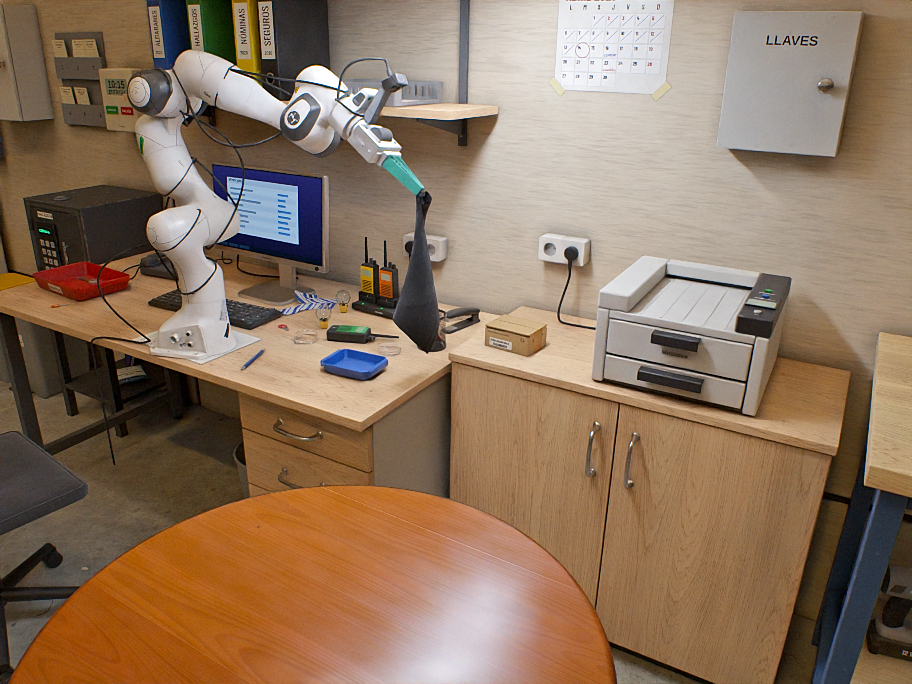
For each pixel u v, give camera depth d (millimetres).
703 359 1526
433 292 1647
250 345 1965
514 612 1025
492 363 1774
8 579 1973
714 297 1692
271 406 1786
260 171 2226
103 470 2712
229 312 2148
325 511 1245
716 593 1663
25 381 2467
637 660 1895
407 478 1845
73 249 2689
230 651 947
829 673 1316
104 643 954
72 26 2845
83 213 2597
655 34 1750
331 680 907
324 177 2096
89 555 2251
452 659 942
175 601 1032
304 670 921
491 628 995
